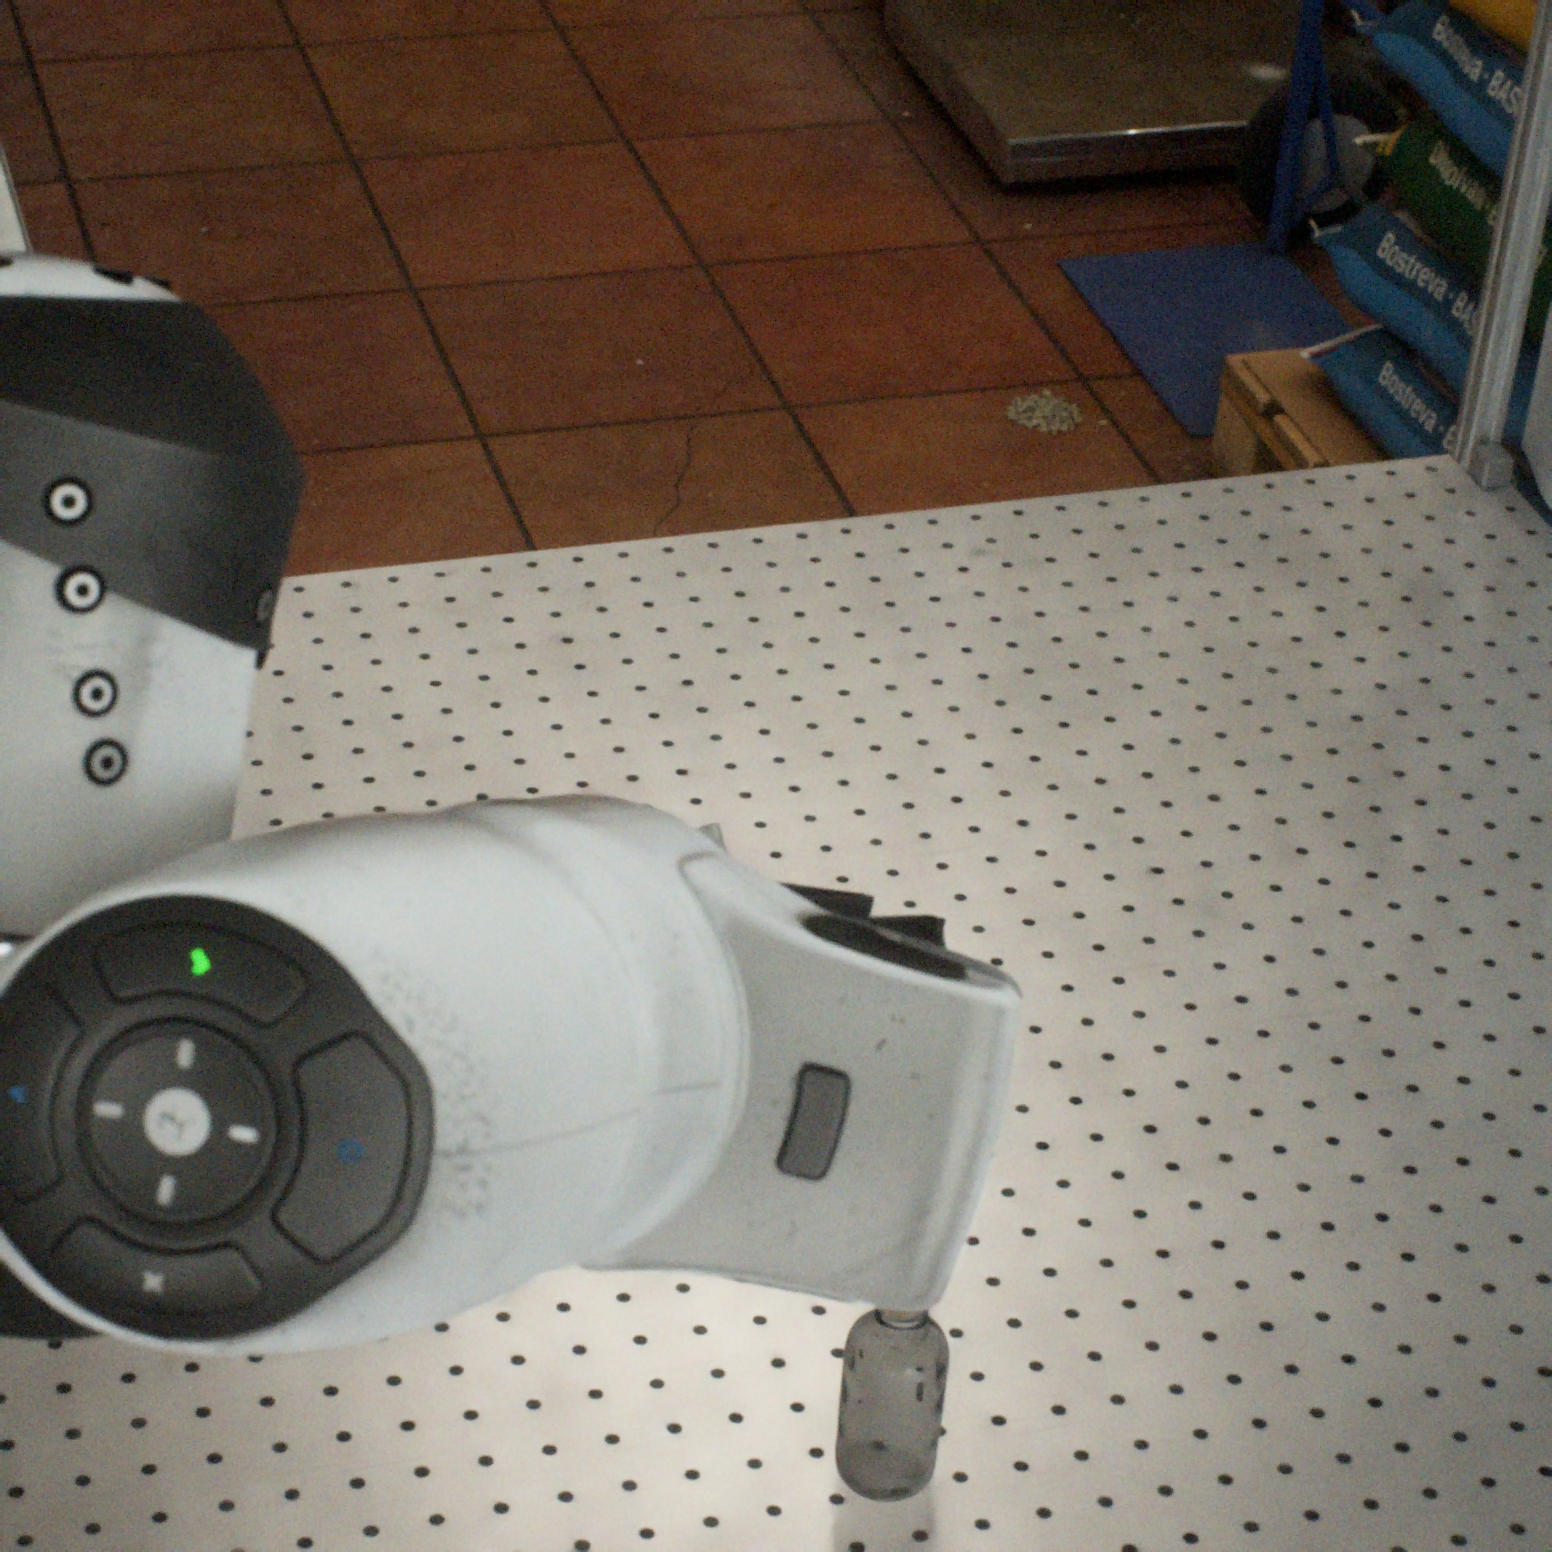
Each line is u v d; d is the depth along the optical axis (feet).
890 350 13.041
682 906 2.176
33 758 1.990
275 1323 1.830
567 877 2.102
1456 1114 5.248
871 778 5.864
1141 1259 4.957
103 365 1.993
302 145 14.158
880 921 2.831
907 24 14.872
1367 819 5.846
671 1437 4.633
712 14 15.421
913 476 12.311
